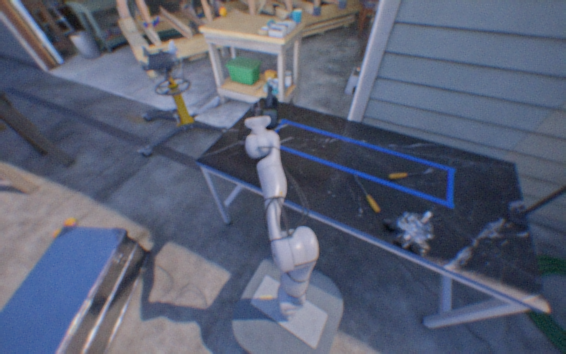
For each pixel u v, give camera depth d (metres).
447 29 1.119
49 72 3.579
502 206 0.926
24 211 1.843
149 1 6.526
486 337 1.209
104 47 4.222
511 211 0.897
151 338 1.254
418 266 1.459
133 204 1.853
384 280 1.411
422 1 1.085
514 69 1.111
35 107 2.899
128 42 4.356
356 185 1.022
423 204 0.945
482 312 0.875
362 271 1.450
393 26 1.207
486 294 1.342
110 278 1.230
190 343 1.233
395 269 1.452
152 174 2.066
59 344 0.969
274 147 0.628
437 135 1.511
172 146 2.312
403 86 1.392
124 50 4.090
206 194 1.896
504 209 0.917
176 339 1.247
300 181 1.047
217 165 1.133
